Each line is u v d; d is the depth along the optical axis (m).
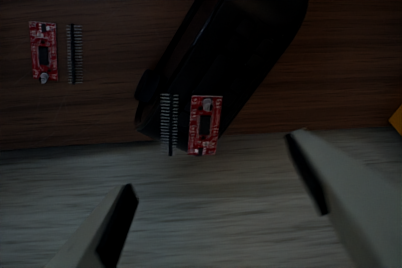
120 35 0.283
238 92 0.245
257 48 0.227
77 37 0.280
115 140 0.341
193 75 0.237
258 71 0.239
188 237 0.273
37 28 0.272
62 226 0.283
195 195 0.308
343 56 0.307
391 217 0.051
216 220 0.286
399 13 0.287
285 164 0.337
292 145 0.094
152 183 0.321
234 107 0.253
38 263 0.255
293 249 0.262
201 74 0.237
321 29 0.292
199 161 0.343
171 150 0.265
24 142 0.334
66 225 0.284
